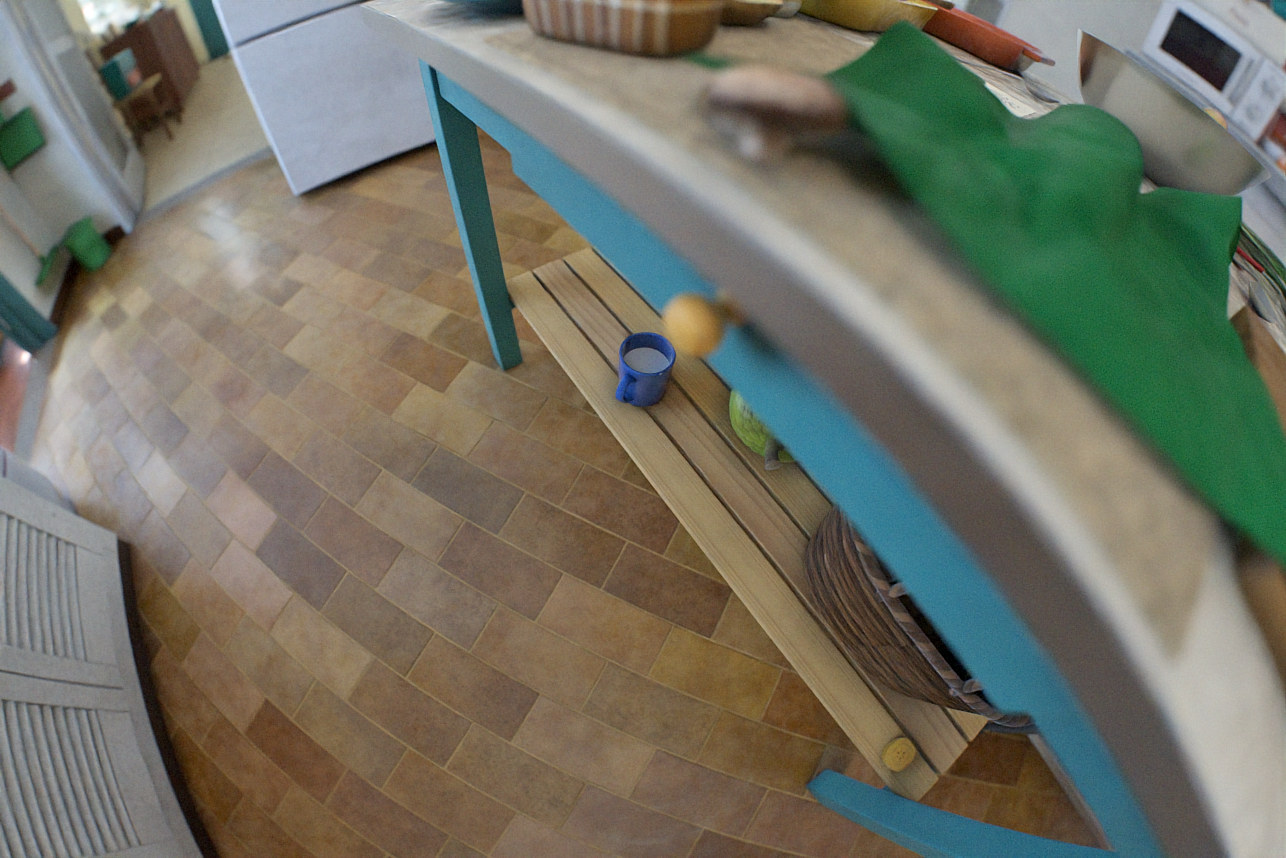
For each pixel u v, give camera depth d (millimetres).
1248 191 444
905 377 106
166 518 816
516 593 786
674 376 773
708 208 142
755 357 222
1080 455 85
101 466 874
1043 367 101
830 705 486
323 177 1451
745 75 123
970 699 303
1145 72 176
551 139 208
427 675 695
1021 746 544
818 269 125
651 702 679
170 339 1124
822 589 520
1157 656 56
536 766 614
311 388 1024
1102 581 70
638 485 904
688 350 208
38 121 877
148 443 923
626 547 836
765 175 145
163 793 425
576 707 675
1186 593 59
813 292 122
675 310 202
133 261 1378
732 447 708
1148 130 208
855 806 433
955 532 108
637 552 830
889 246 126
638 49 205
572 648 733
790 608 564
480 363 1065
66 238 1204
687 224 156
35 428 924
